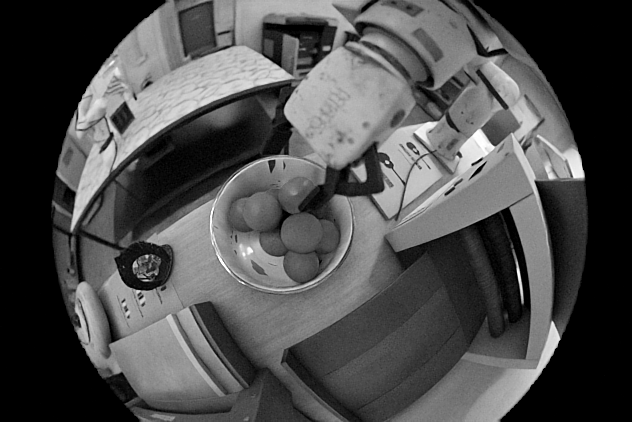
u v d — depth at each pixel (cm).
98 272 62.7
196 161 103.9
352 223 25.3
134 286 15.4
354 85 10.2
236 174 25.1
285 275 29.4
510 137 12.3
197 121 117.6
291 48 84.8
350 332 20.4
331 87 11.3
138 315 18.9
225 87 59.9
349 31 134.7
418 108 227.4
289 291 20.8
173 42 57.0
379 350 19.6
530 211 7.0
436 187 43.2
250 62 73.6
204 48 233.5
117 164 37.1
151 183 91.4
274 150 20.7
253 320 25.9
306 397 21.2
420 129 50.6
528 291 12.8
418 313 21.5
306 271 24.6
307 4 78.2
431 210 20.7
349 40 158.6
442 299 22.3
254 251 29.8
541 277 5.6
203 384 13.6
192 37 164.8
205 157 106.1
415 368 18.5
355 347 19.7
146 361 11.0
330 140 13.3
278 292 20.5
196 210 30.4
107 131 23.8
